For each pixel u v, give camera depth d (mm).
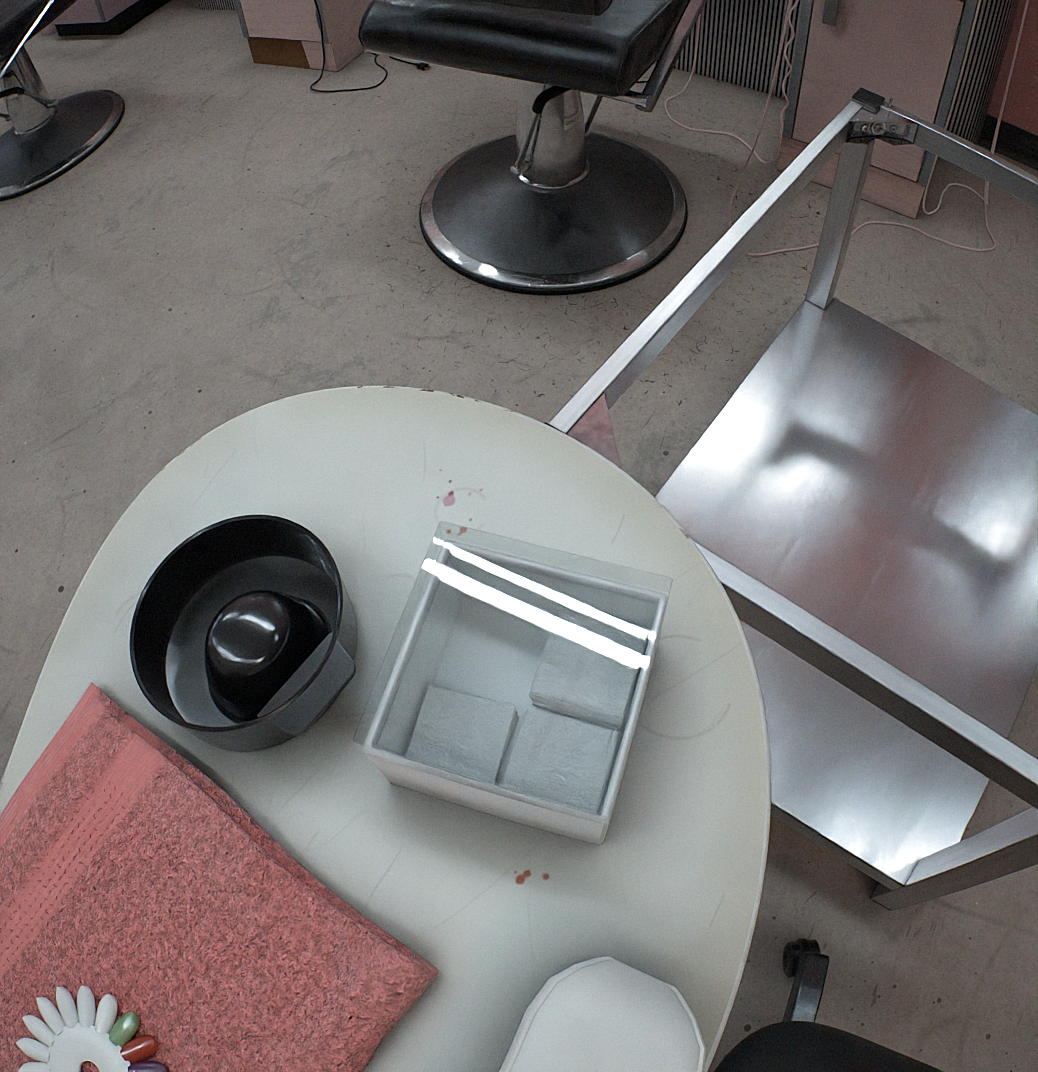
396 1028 351
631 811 408
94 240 1812
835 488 1145
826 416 1213
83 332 1630
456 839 404
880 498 1132
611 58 1127
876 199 1707
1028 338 1492
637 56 1156
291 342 1558
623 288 1586
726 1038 890
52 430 1485
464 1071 338
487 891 389
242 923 363
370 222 1740
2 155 2018
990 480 1137
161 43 2449
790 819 919
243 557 490
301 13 1994
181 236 1776
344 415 554
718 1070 523
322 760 429
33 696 451
